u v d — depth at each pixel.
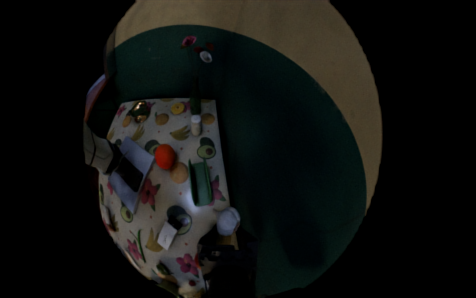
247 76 0.219
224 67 0.461
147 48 0.243
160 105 0.410
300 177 0.091
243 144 0.245
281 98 0.122
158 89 0.438
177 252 0.144
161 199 0.221
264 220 0.145
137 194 0.178
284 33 0.093
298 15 0.056
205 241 0.102
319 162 0.070
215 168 0.341
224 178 0.331
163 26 0.206
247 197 0.217
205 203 0.260
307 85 0.080
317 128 0.073
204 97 0.582
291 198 0.099
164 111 0.399
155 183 0.238
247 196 0.217
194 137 0.382
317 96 0.070
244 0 0.188
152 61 0.308
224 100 0.446
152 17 0.136
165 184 0.251
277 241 0.102
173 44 0.296
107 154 0.078
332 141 0.057
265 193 0.153
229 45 0.376
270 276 0.075
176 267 0.104
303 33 0.064
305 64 0.077
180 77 0.438
